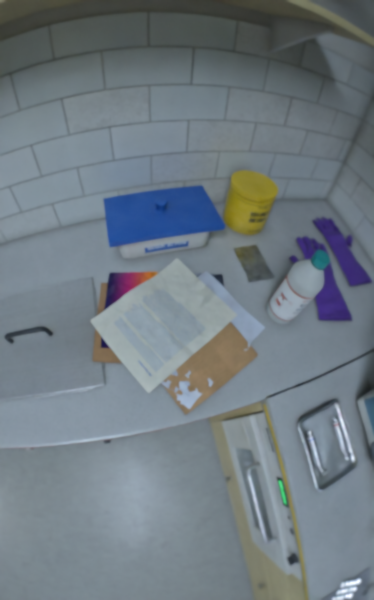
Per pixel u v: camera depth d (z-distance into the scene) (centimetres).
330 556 27.9
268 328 57.5
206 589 75.4
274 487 50.2
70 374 51.1
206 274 64.5
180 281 62.7
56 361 52.4
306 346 55.0
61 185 60.7
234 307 60.0
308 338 56.0
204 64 38.6
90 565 83.5
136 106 46.4
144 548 91.7
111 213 61.5
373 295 62.6
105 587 75.4
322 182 77.0
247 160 65.9
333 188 79.1
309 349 54.6
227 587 75.1
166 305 58.9
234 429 74.6
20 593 62.1
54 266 66.2
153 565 85.7
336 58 32.8
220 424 98.1
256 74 41.1
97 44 30.7
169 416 48.0
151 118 50.0
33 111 40.3
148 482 112.0
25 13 17.6
